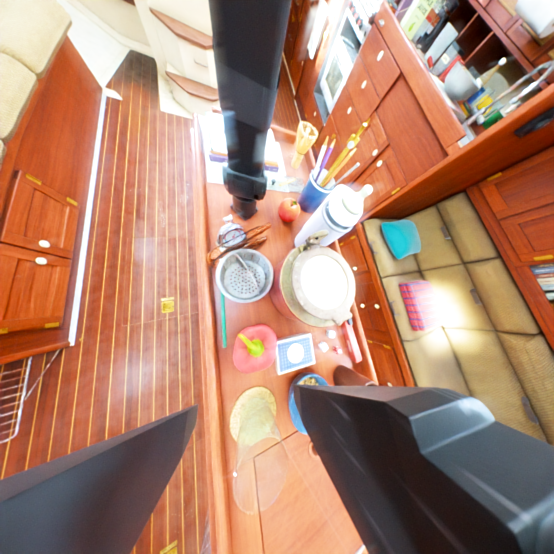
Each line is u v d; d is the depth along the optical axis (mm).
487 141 555
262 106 118
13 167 547
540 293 701
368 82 923
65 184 715
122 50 1157
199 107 1181
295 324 305
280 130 420
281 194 389
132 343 727
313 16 1401
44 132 655
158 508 619
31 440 557
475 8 766
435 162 679
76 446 588
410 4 756
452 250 953
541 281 711
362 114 986
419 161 735
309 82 1532
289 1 76
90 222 797
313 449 263
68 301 672
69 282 685
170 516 624
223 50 91
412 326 876
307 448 252
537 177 673
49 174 655
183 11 933
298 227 379
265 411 241
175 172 1043
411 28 760
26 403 574
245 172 192
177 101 1215
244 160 173
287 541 212
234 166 182
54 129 695
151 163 1000
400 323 918
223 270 256
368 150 977
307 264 227
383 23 805
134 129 1022
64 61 778
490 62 834
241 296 281
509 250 768
